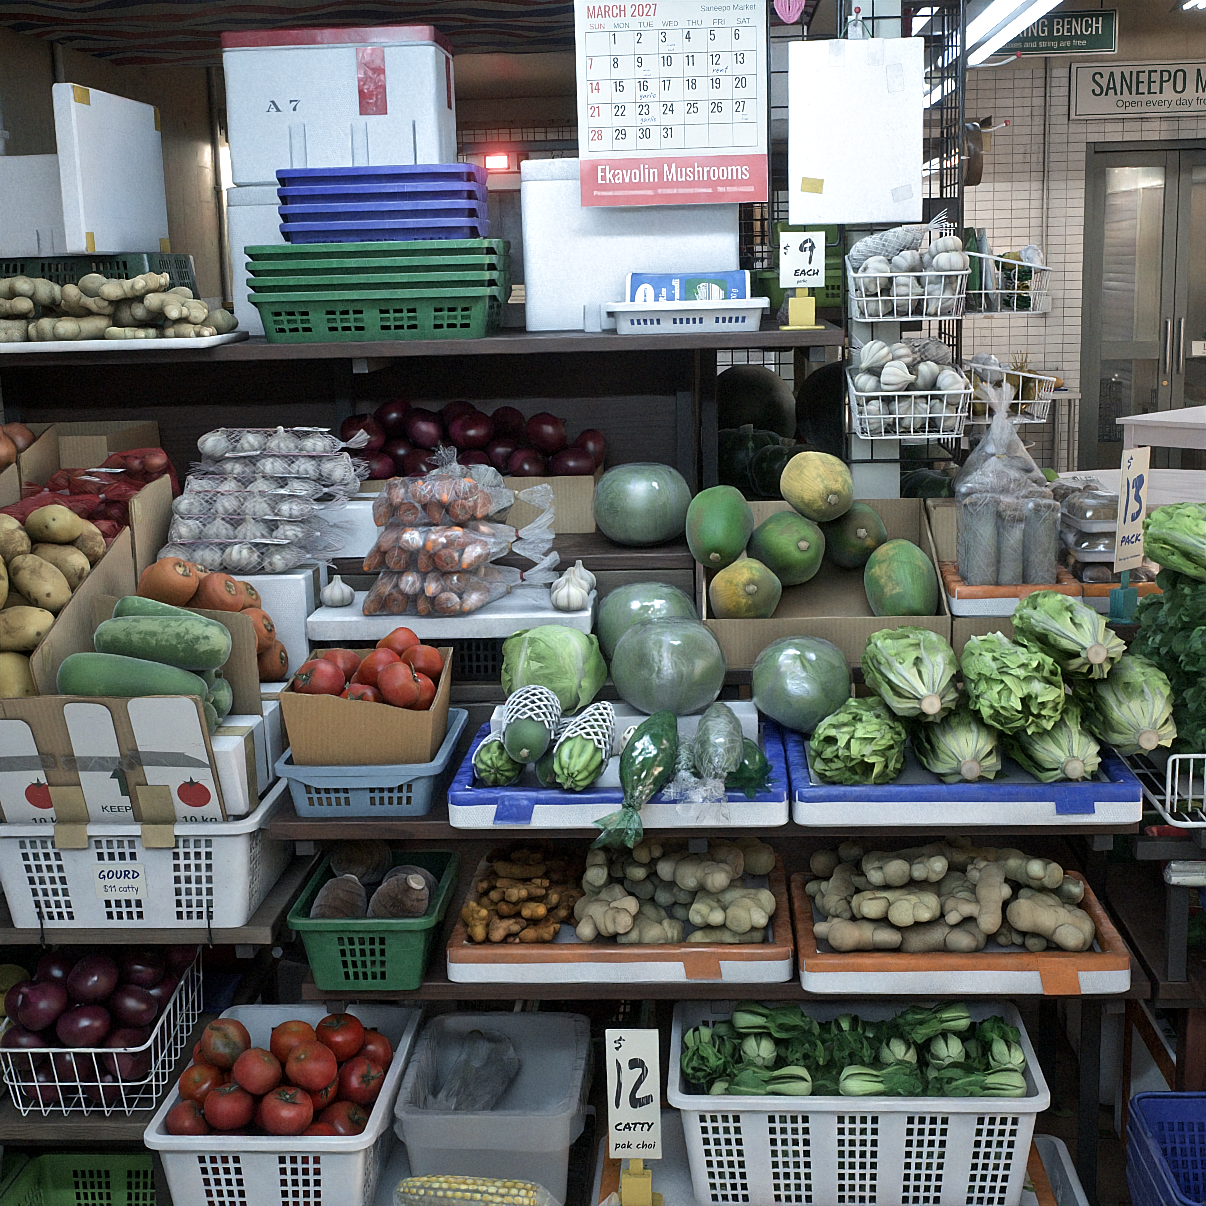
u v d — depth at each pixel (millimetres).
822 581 2714
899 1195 2265
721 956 2270
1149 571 2822
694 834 2213
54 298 2796
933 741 2246
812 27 3834
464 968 2296
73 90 2729
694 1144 2261
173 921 2289
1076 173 9439
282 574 2570
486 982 2302
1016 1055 2288
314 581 2623
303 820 2249
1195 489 6242
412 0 3227
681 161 2713
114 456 2789
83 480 2744
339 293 2697
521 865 2431
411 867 2402
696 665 2345
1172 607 2316
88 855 2265
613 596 2575
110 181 2893
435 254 2690
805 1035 2350
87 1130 2383
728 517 2582
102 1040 2424
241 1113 2256
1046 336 9623
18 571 2259
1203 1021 2354
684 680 2341
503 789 2190
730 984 2283
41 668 2172
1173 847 2209
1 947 2762
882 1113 2227
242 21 3433
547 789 2186
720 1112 2242
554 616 2494
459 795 2183
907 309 2624
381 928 2244
